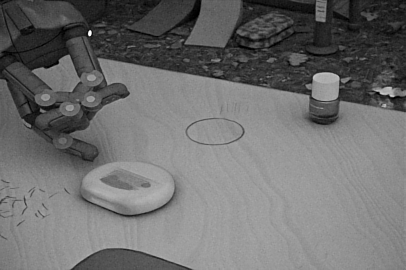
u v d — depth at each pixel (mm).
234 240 848
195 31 2655
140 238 853
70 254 836
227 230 861
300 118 1031
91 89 914
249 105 1058
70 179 938
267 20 2622
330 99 997
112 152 980
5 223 877
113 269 814
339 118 1030
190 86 1100
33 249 843
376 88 2368
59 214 888
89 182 899
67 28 931
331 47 2545
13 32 923
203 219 876
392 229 857
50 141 945
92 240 852
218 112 1046
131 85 1105
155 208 884
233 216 879
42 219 882
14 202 906
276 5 2811
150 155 973
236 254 831
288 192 911
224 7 2689
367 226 862
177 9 2744
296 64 2488
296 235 852
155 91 1091
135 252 835
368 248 834
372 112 1039
